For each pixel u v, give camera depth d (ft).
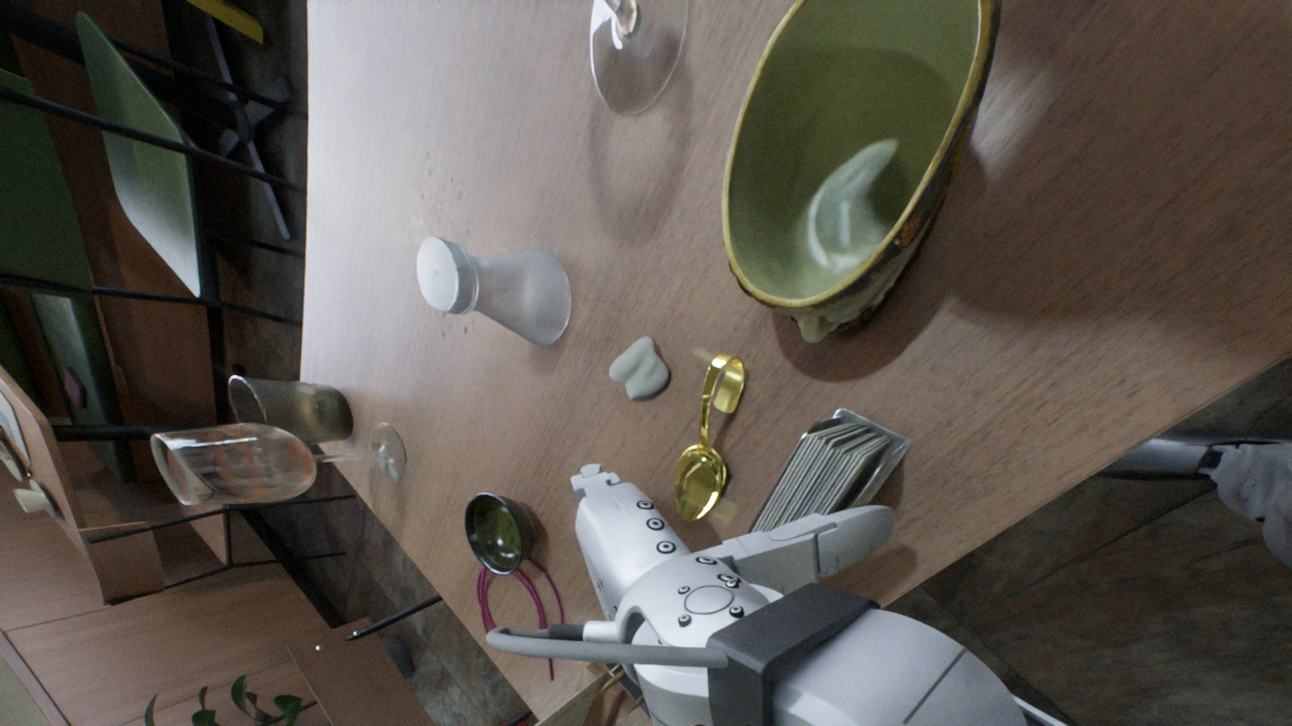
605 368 1.289
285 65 5.014
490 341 1.489
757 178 0.803
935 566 1.000
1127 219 0.736
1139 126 0.711
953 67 0.689
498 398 1.550
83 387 7.282
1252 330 0.711
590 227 1.186
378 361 1.838
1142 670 2.784
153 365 7.414
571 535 1.568
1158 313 0.745
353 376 1.962
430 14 1.253
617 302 1.208
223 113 5.251
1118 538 2.656
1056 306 0.794
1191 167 0.699
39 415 5.307
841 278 0.910
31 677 6.565
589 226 1.187
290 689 7.866
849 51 0.730
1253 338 0.713
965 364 0.873
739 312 1.054
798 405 1.046
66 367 7.229
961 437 0.908
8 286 3.756
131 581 5.890
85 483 8.335
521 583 1.783
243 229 6.414
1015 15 0.741
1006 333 0.833
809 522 0.686
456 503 1.863
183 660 7.428
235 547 8.849
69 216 3.587
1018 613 2.996
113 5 5.277
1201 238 0.710
